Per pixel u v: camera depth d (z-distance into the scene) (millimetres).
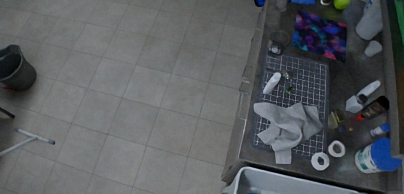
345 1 1194
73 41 2222
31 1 2419
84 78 2074
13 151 1810
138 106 1986
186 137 1897
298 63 1120
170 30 2284
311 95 1058
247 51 2212
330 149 946
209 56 2182
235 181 973
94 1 2417
